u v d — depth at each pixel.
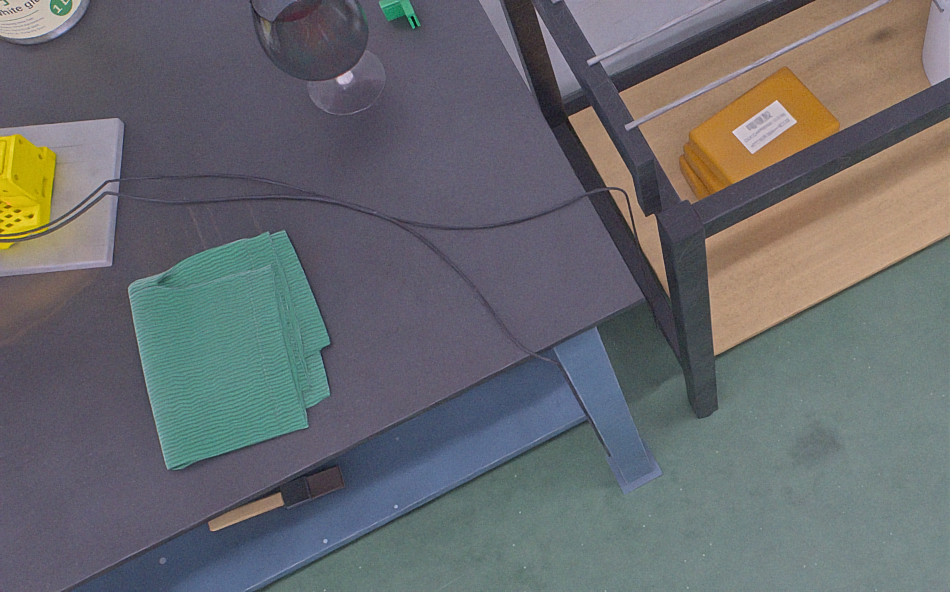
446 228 0.996
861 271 1.658
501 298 0.974
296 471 0.925
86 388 0.950
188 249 0.991
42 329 0.967
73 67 1.054
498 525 1.731
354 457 1.578
